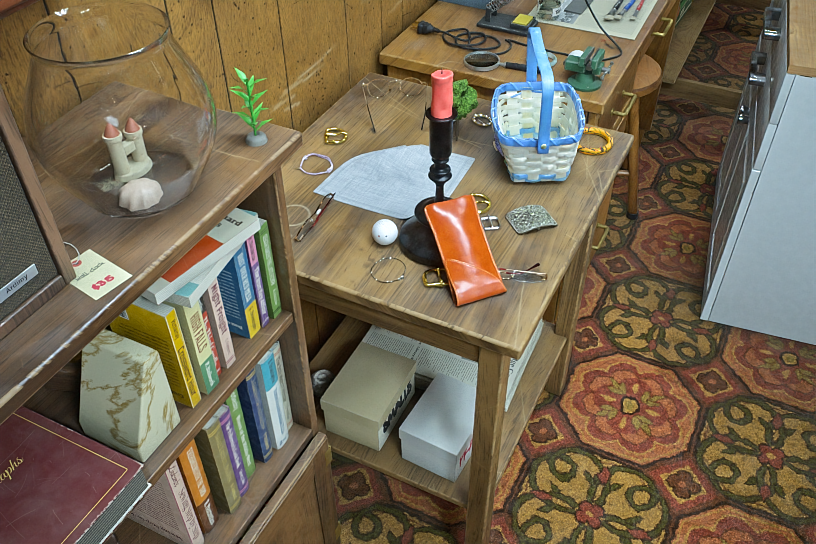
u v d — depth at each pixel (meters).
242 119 1.013
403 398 1.690
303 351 1.260
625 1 1.991
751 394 2.019
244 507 1.274
